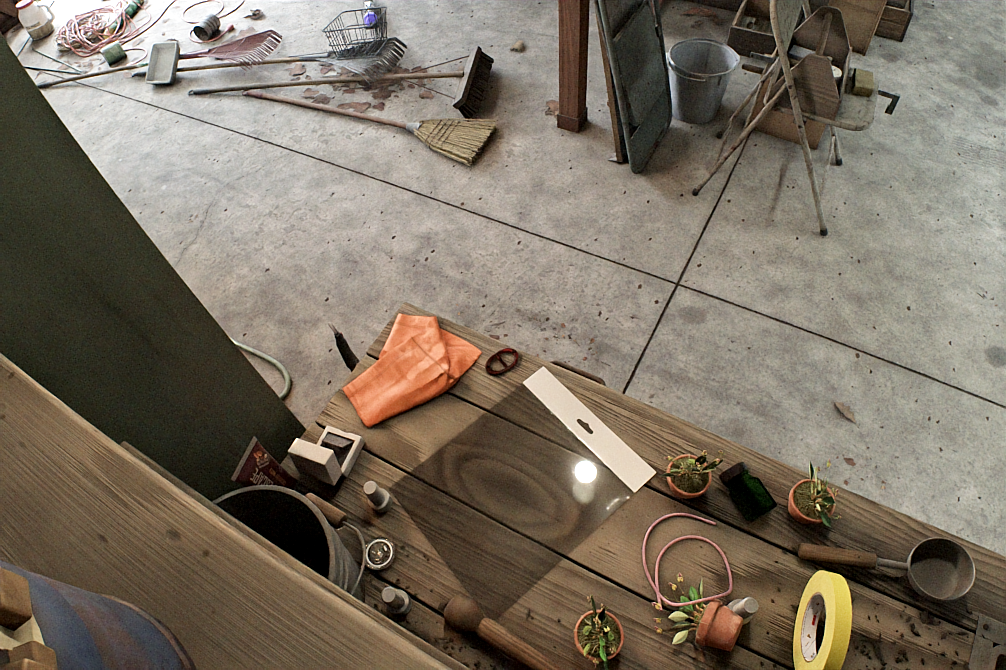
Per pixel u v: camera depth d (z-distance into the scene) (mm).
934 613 699
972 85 2592
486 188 2416
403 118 2716
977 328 1878
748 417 1781
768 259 2104
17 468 202
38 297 517
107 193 543
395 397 917
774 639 705
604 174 2407
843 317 1947
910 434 1703
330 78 2826
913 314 1930
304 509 703
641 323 1997
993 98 2533
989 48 2760
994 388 1755
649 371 1895
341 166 2567
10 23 3813
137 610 167
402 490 851
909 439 1695
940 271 2017
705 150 2441
